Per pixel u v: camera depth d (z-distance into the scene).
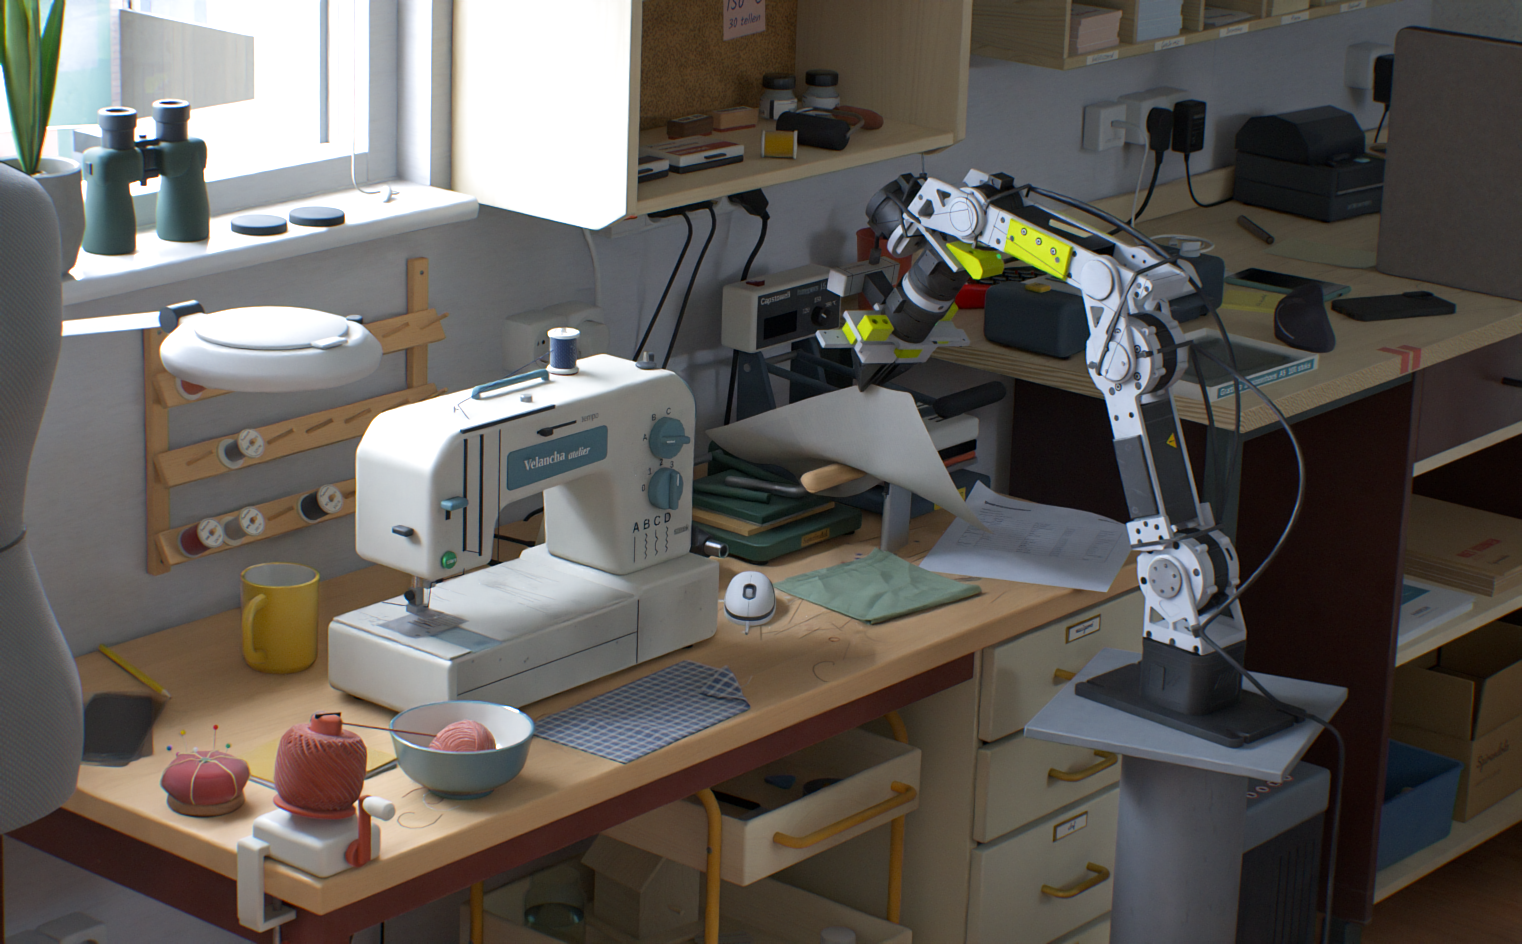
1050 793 4.023
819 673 3.650
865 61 4.251
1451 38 4.596
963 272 3.773
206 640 3.679
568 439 3.519
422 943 4.155
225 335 3.016
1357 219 5.046
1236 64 5.129
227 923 3.254
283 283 3.755
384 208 3.779
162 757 3.366
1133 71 4.925
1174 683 3.642
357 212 3.757
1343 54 5.358
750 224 4.343
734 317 4.224
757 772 3.972
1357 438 4.484
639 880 3.997
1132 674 3.746
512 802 3.291
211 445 3.689
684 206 4.162
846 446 3.950
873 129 4.184
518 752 3.274
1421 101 4.640
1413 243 4.691
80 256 3.530
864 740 3.926
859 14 4.243
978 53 4.562
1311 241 4.903
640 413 3.599
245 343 3.000
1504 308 4.575
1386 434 4.455
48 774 3.056
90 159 3.519
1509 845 5.193
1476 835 4.838
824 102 4.233
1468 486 5.075
